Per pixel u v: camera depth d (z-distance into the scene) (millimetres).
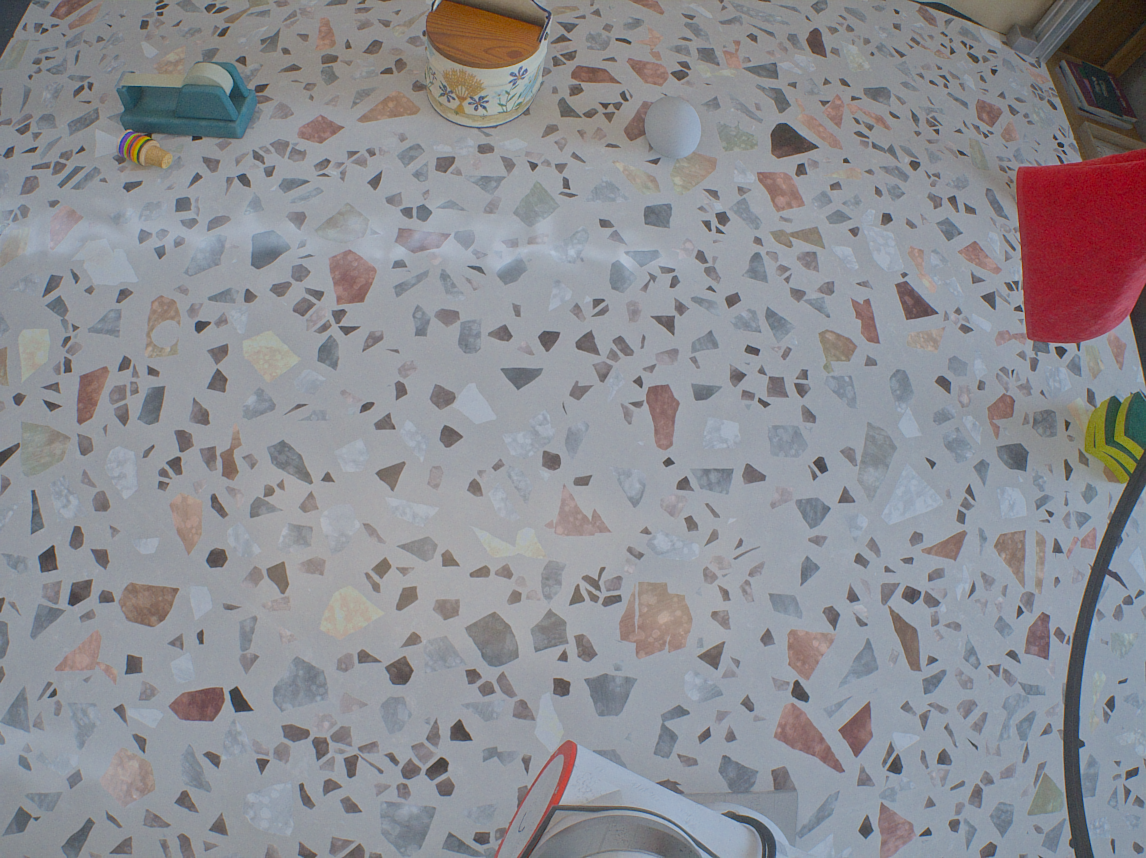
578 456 733
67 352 688
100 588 626
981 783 685
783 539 737
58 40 809
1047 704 722
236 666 628
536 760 642
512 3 748
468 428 726
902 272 862
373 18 873
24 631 600
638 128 869
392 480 700
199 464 677
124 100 735
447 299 764
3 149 748
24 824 545
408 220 786
